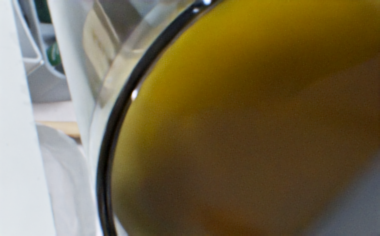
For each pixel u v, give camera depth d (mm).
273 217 127
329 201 129
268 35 111
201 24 106
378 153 127
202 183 120
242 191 123
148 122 111
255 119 117
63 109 1225
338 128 122
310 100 118
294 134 120
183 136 114
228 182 121
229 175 120
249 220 126
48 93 1142
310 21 112
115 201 115
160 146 114
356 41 116
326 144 123
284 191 125
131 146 112
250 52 111
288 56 113
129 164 113
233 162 119
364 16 114
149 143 113
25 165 366
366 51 117
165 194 118
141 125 111
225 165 119
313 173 125
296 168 124
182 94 111
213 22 107
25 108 377
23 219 356
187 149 116
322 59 115
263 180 123
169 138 114
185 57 108
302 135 121
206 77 111
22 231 353
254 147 119
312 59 115
